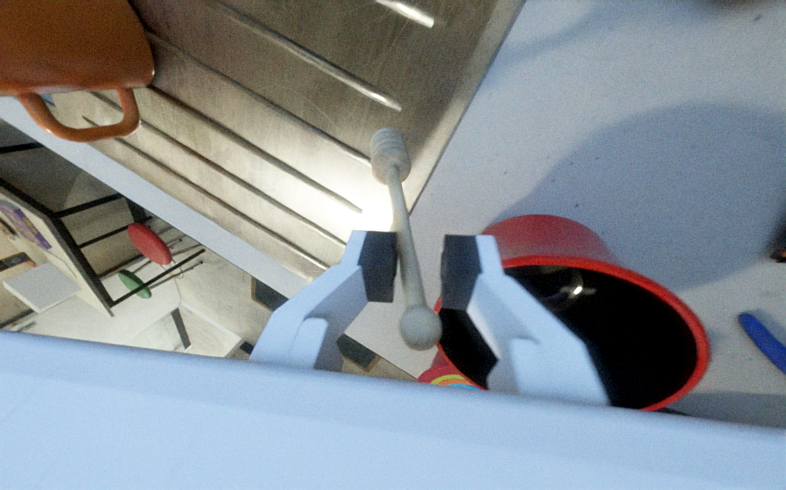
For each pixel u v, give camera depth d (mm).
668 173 136
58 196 1699
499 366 55
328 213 238
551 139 147
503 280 62
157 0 188
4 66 151
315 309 58
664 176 137
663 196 142
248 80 195
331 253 266
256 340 2941
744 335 164
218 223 315
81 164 371
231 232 315
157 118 255
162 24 197
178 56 203
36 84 169
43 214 1153
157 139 273
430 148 172
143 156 293
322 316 62
